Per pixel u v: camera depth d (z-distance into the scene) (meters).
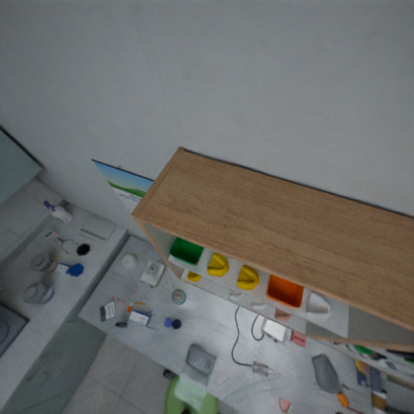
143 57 0.360
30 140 0.894
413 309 0.301
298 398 1.045
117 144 0.631
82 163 0.866
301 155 0.393
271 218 0.394
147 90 0.416
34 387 1.181
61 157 0.908
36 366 1.142
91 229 1.484
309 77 0.283
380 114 0.284
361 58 0.245
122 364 1.759
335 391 1.027
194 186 0.442
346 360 1.126
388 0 0.203
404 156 0.316
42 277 1.325
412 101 0.259
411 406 1.013
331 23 0.232
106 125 0.573
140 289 1.363
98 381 1.701
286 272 0.336
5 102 0.703
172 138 0.506
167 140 0.519
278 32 0.257
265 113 0.354
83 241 1.461
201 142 0.476
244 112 0.369
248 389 1.069
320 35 0.244
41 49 0.442
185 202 0.419
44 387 1.260
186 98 0.394
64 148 0.816
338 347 0.751
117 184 0.888
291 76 0.291
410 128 0.283
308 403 1.034
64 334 1.271
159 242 0.548
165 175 0.462
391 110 0.275
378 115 0.286
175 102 0.413
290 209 0.404
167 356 1.155
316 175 0.417
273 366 1.119
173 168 0.473
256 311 0.825
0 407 0.979
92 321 1.263
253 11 0.251
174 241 0.664
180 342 1.191
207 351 1.164
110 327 1.242
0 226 1.266
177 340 1.197
